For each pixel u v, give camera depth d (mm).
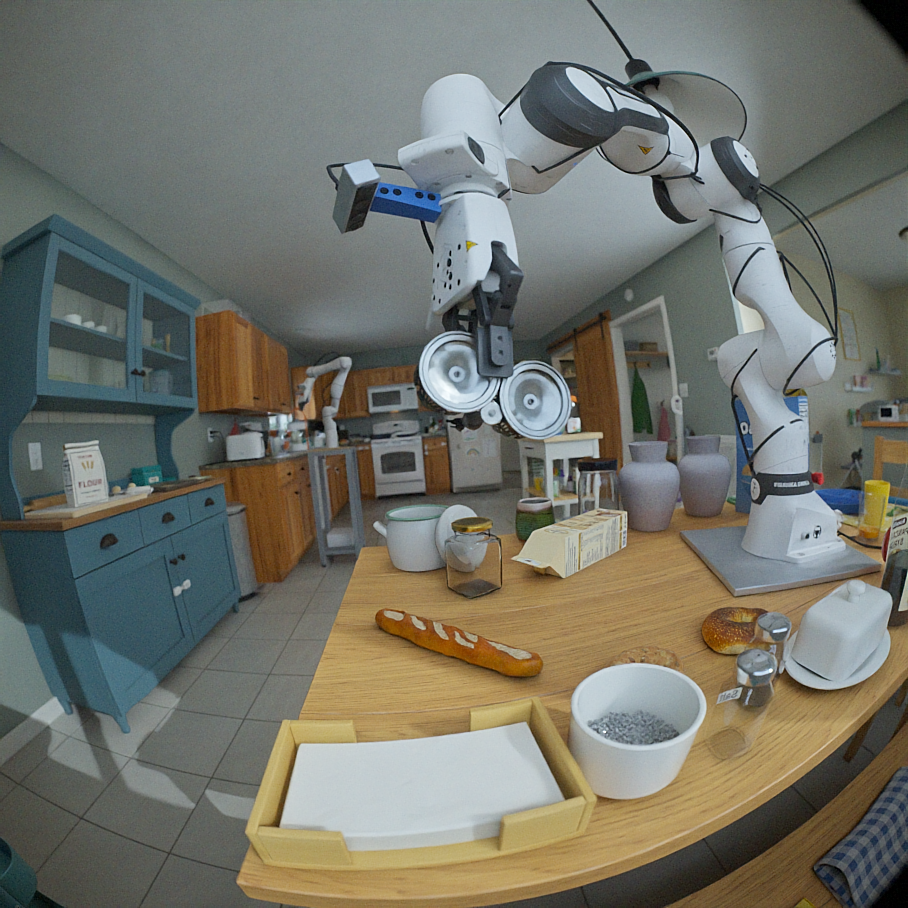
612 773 172
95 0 345
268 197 1868
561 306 4469
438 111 294
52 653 1008
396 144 1525
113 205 1514
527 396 337
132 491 1516
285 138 1381
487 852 155
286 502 2850
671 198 462
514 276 268
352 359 6634
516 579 633
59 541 966
